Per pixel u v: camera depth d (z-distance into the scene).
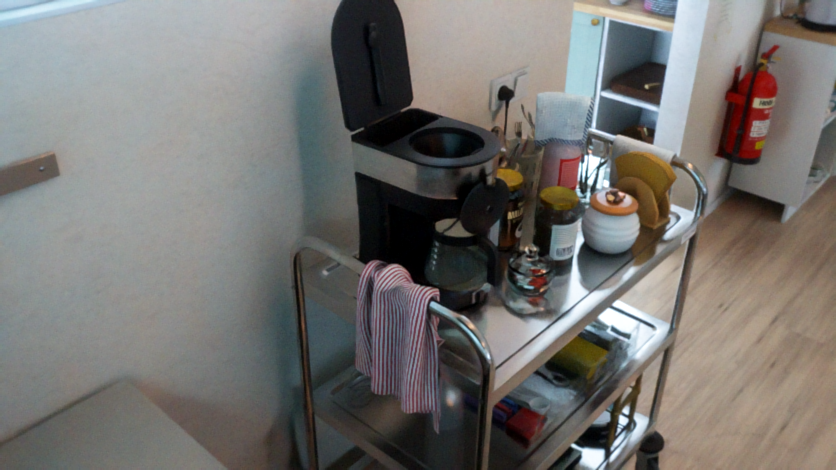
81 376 1.344
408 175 1.365
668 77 3.046
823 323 2.955
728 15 3.010
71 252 1.246
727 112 3.393
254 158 1.467
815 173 3.704
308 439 1.798
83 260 1.267
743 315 2.996
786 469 2.325
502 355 1.382
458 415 1.716
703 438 2.436
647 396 2.602
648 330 1.983
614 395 1.783
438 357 1.365
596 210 1.639
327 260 1.632
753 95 3.228
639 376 2.062
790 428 2.474
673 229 1.756
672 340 1.982
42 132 1.140
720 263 3.316
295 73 1.468
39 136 1.138
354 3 1.372
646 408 2.552
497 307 1.506
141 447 1.250
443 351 1.380
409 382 1.357
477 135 1.440
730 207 3.749
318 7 1.453
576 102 1.662
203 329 1.523
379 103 1.459
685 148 3.167
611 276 1.593
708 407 2.557
